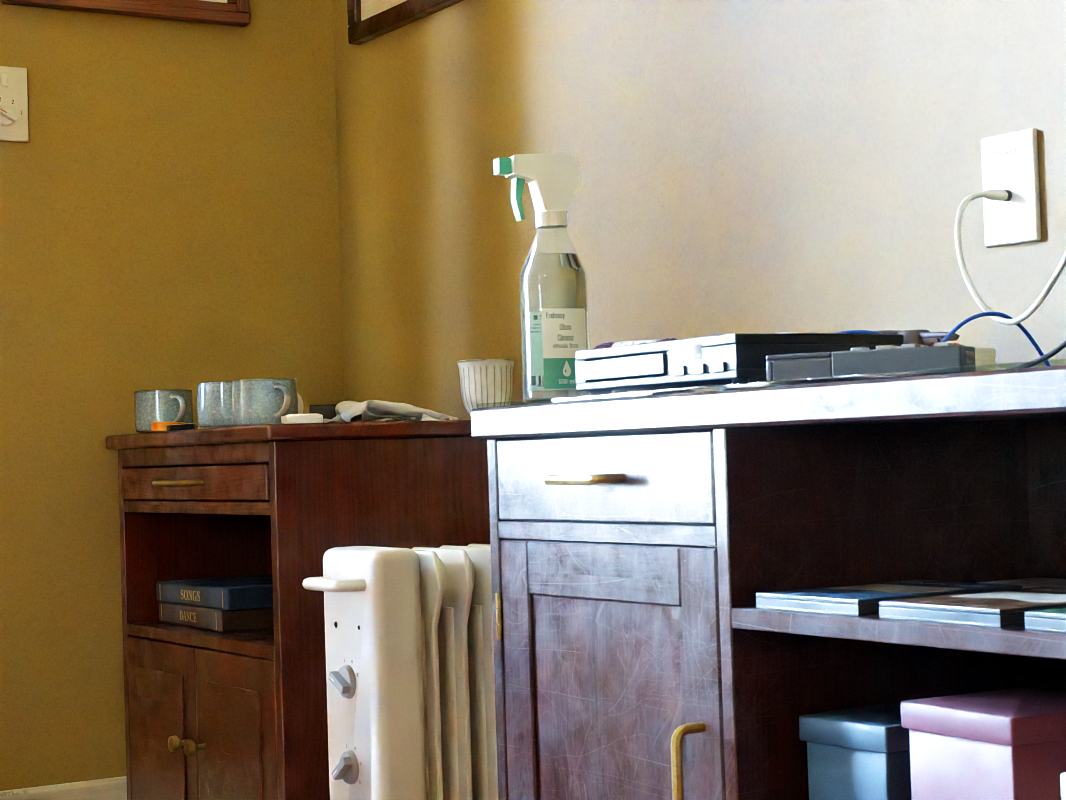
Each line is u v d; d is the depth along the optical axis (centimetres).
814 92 228.7
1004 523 191.7
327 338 332.7
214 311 322.0
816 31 228.3
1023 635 143.8
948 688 186.9
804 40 230.1
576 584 194.7
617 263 263.7
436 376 306.5
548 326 203.8
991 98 204.7
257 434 257.4
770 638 175.8
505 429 201.9
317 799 257.9
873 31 220.0
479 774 235.2
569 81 273.1
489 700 234.2
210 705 275.0
